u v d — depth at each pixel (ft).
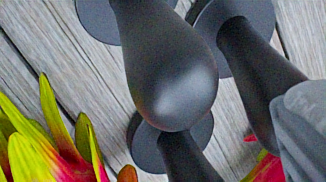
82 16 0.869
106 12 0.881
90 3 0.861
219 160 1.257
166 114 0.684
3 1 0.836
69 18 0.901
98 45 0.954
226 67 1.049
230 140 1.230
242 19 0.983
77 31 0.921
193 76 0.671
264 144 0.838
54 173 0.874
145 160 1.114
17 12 0.857
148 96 0.678
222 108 1.160
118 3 0.819
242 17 0.987
